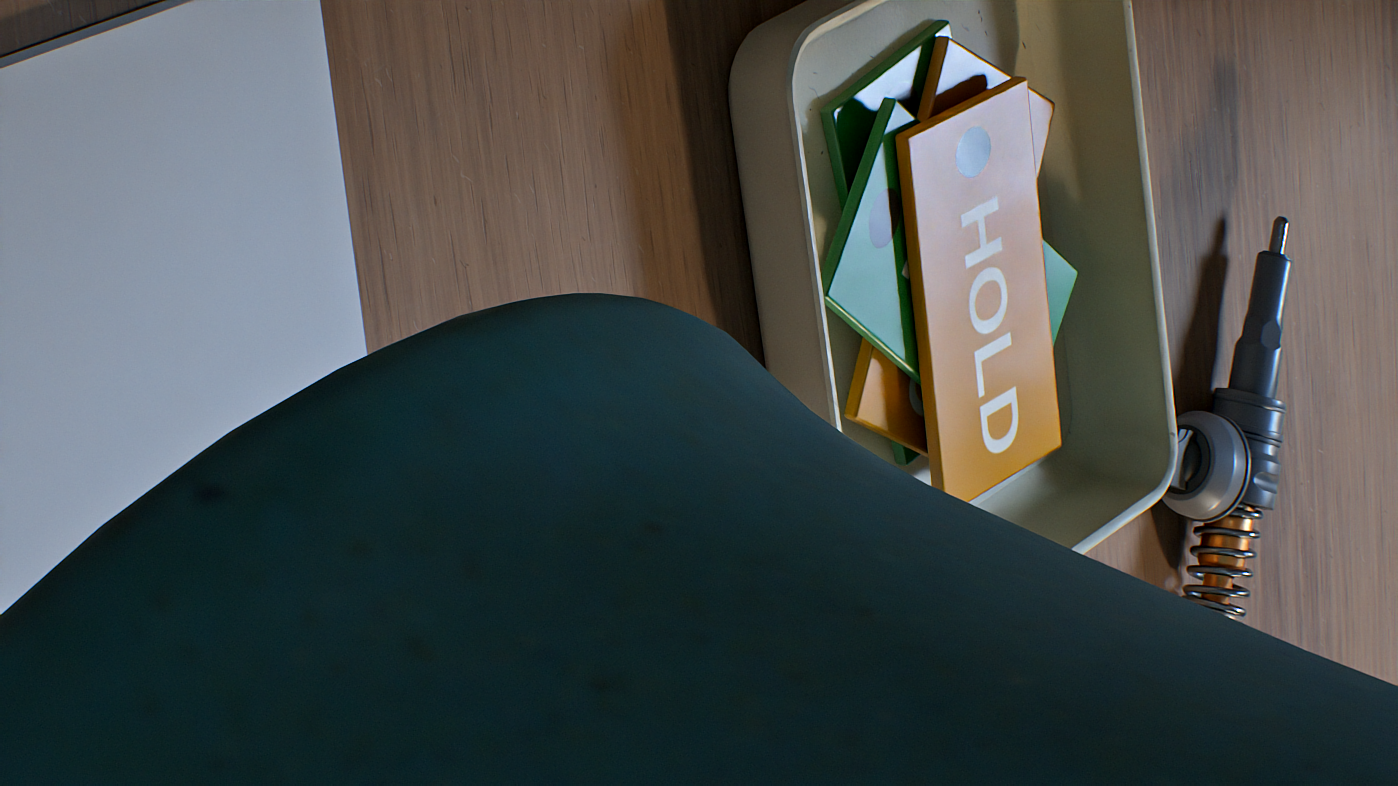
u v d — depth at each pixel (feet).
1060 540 1.589
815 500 0.681
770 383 0.755
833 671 0.624
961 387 1.534
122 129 1.246
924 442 1.543
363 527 0.642
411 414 0.664
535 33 1.384
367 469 0.652
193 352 1.279
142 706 0.616
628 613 0.633
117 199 1.248
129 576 0.628
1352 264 1.792
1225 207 1.712
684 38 1.442
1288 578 1.782
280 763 0.608
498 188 1.379
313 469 0.648
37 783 0.609
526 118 1.386
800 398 1.473
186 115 1.265
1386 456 1.832
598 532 0.652
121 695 0.617
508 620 0.629
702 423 0.699
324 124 1.310
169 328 1.270
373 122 1.331
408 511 0.647
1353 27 1.770
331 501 0.645
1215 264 1.711
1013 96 1.537
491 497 0.654
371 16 1.325
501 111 1.376
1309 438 1.782
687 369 0.720
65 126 1.229
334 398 0.660
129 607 0.625
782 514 0.671
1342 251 1.785
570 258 1.410
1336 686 0.661
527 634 0.627
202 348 1.281
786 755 0.604
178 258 1.269
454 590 0.634
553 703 0.614
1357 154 1.785
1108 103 1.587
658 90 1.434
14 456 1.229
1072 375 1.633
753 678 0.620
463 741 0.608
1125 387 1.630
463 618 0.630
